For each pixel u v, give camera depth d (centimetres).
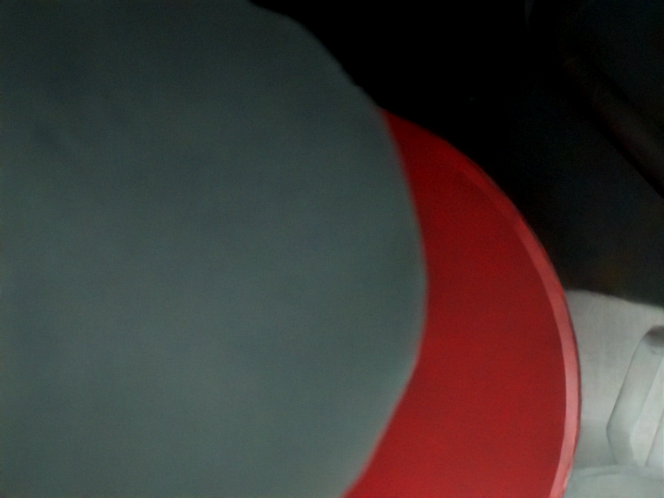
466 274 11.3
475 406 11.2
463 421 11.3
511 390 11.2
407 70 36.0
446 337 11.4
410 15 36.1
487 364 11.2
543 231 34.7
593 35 26.3
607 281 34.1
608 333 34.0
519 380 11.2
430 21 35.9
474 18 35.6
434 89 35.8
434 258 11.4
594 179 34.4
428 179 11.5
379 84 36.2
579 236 34.4
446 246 11.4
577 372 11.1
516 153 35.0
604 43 25.9
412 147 11.5
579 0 17.8
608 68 27.6
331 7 36.7
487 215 11.3
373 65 36.3
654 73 24.1
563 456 11.0
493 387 11.2
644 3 20.6
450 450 11.3
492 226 11.3
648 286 33.8
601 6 23.5
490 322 11.3
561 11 17.8
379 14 36.3
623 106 17.5
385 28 36.3
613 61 26.6
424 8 36.0
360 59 36.4
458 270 11.4
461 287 11.3
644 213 34.0
